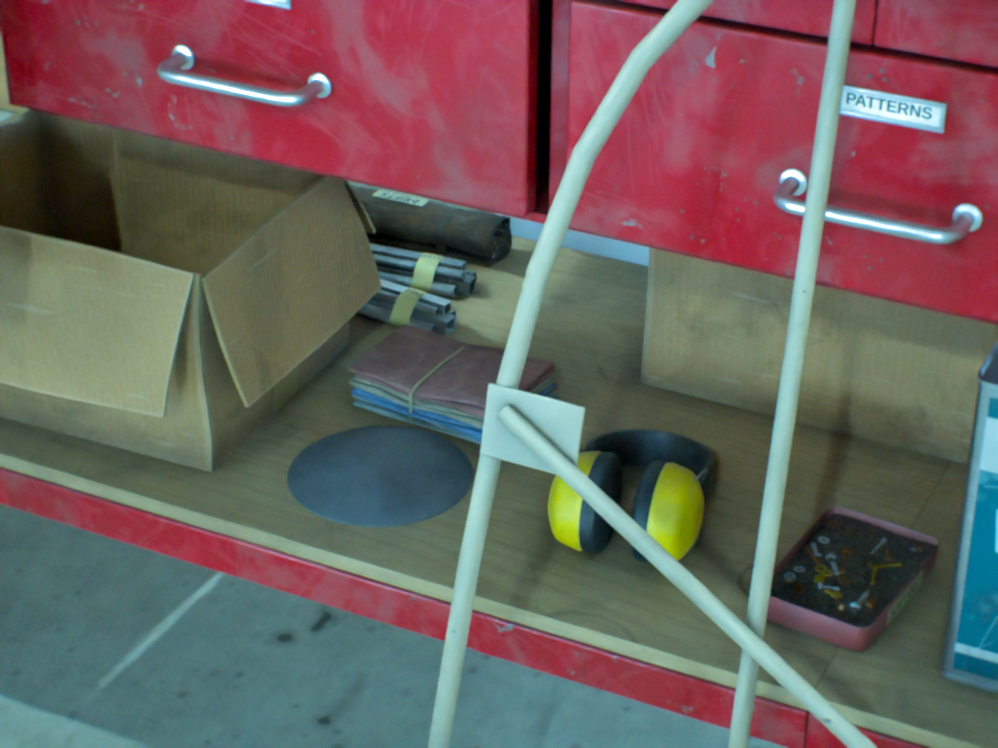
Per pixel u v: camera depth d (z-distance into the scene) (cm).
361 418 201.0
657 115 148.9
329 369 208.8
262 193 208.9
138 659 215.7
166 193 214.1
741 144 147.0
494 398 144.2
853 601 172.8
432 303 215.2
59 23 169.2
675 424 200.5
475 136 156.4
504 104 154.1
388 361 201.5
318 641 218.5
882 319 192.0
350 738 205.4
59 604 223.6
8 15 171.2
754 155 146.9
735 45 143.9
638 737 205.8
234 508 187.8
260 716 208.1
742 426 200.2
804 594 173.8
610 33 147.7
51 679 212.8
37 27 170.4
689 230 151.9
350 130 161.2
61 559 230.6
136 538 191.7
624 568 180.4
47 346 187.8
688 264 198.7
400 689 211.9
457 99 155.7
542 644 175.6
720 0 142.8
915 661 169.8
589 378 207.7
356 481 188.5
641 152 150.8
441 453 193.6
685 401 204.1
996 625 163.5
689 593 139.9
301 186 206.2
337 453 192.4
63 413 196.9
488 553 182.2
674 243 152.9
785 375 135.4
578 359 210.9
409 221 228.8
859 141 142.9
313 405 203.0
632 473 193.1
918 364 192.4
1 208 213.4
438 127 157.5
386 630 220.1
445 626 179.6
